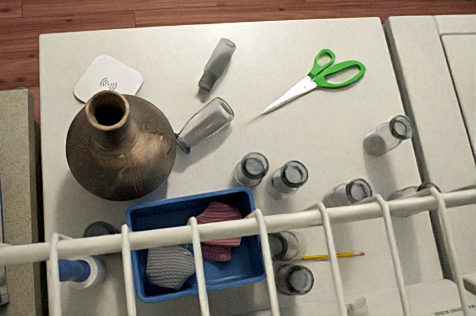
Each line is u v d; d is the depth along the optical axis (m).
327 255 0.772
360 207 0.182
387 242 0.800
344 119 0.853
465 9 2.126
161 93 0.816
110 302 0.710
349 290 0.768
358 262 0.783
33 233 0.738
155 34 0.846
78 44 0.819
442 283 0.761
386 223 0.178
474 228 0.831
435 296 0.717
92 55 0.817
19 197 0.738
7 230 0.722
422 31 0.934
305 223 0.177
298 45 0.882
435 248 0.810
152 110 0.670
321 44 0.890
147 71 0.824
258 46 0.869
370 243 0.795
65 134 0.771
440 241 0.833
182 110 0.813
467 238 0.823
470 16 0.964
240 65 0.853
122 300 0.713
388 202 0.184
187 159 0.790
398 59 0.915
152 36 0.844
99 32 0.831
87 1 1.857
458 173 0.857
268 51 0.869
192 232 0.167
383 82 0.887
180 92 0.821
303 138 0.831
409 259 0.797
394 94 0.883
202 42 0.855
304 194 0.802
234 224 0.173
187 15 1.903
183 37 0.852
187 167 0.786
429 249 0.807
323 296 0.759
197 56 0.845
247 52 0.862
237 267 0.749
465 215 0.835
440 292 0.729
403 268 0.791
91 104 0.542
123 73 0.807
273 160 0.811
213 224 0.172
